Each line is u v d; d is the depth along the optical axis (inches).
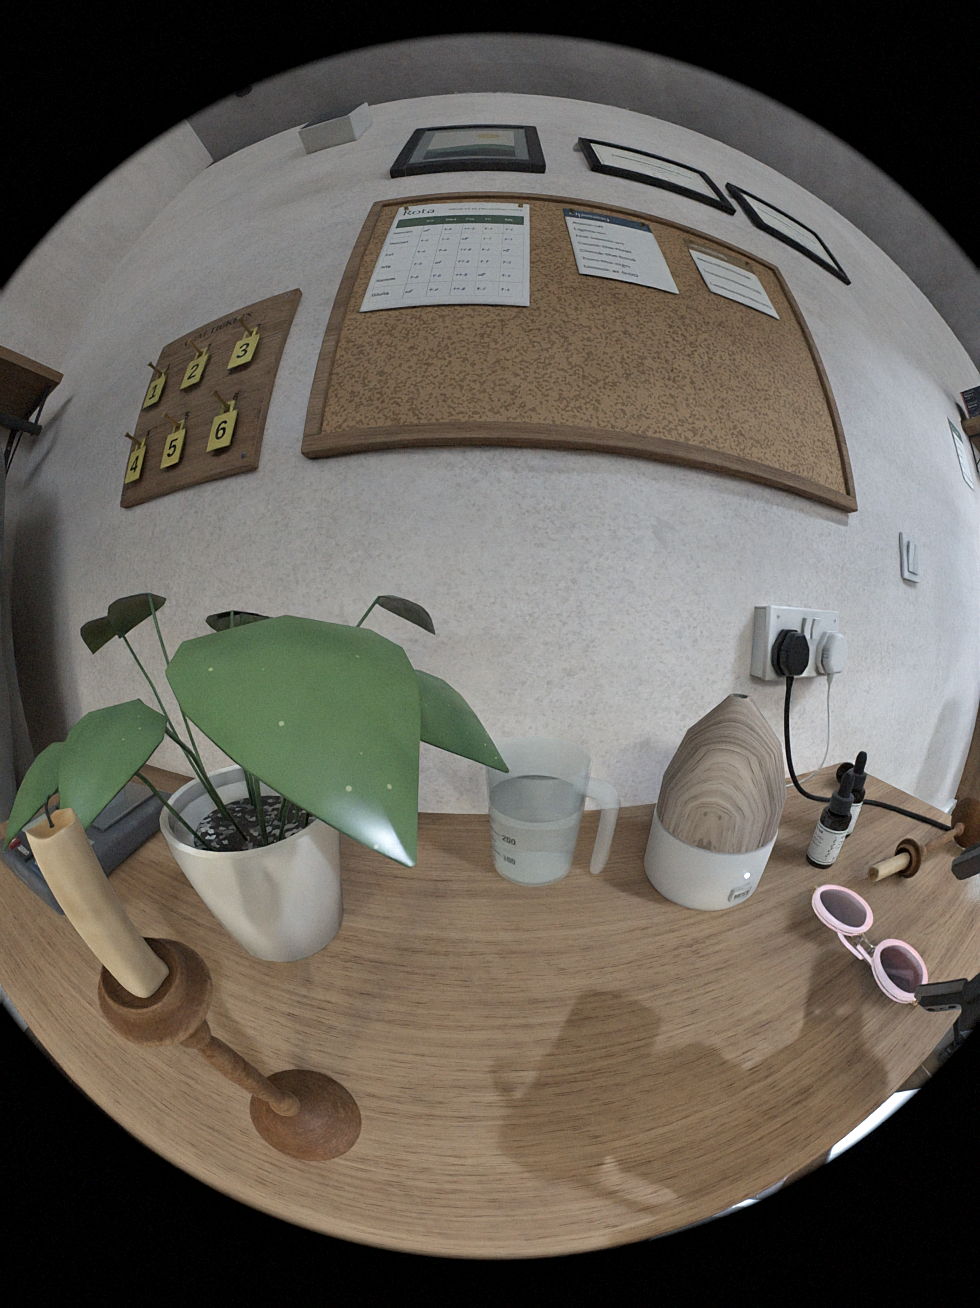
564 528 13.33
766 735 7.92
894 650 14.45
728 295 11.23
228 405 11.11
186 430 11.55
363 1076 3.18
